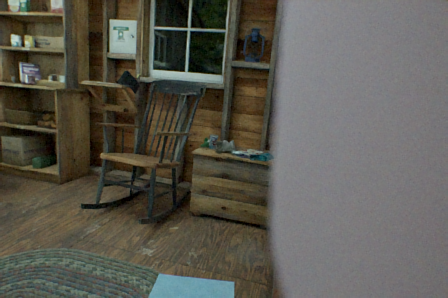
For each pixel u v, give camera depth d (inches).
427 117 3.24
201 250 66.36
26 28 107.56
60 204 83.50
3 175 102.74
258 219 79.54
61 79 98.83
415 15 3.34
